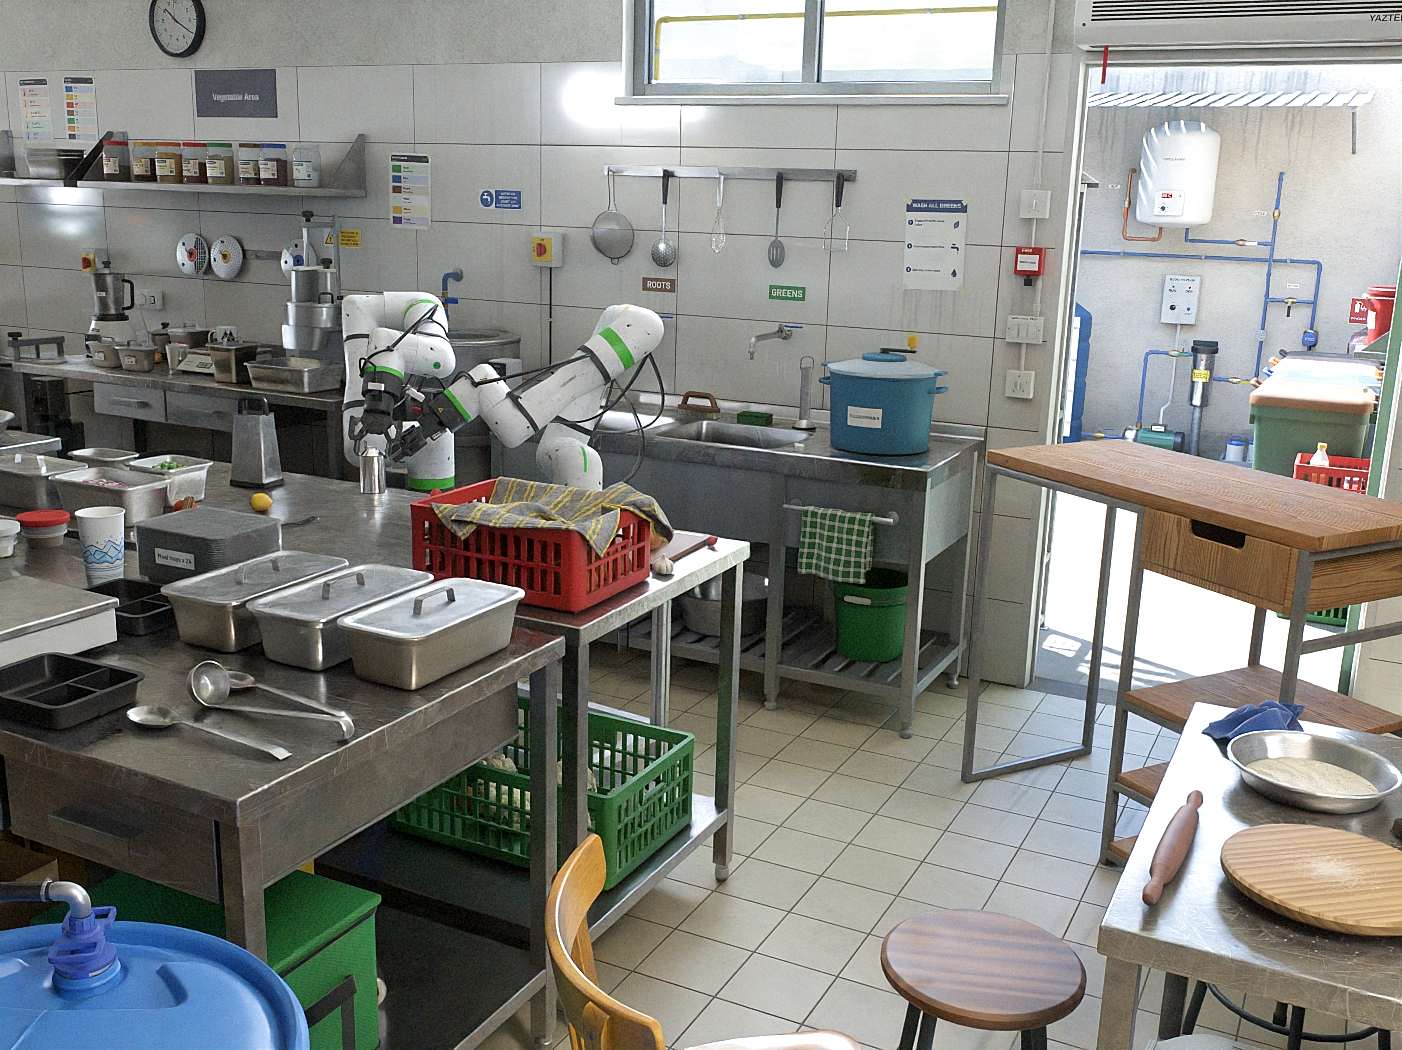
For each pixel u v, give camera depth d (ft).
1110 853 11.343
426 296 13.112
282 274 19.208
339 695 7.042
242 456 11.666
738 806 12.317
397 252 18.226
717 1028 9.040
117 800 6.240
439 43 17.260
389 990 8.222
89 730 6.506
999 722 14.481
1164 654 16.832
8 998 4.188
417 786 7.250
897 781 12.943
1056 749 13.812
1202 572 10.214
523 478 15.521
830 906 10.632
